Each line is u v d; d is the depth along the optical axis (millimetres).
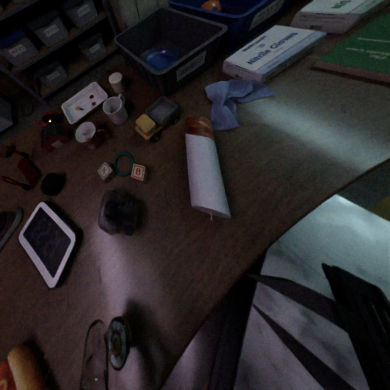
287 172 480
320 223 552
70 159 687
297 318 491
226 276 416
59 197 615
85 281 479
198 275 426
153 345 404
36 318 481
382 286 495
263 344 485
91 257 498
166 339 402
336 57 595
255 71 596
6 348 478
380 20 631
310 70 617
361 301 291
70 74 2115
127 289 448
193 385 848
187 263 438
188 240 456
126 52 720
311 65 626
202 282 420
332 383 267
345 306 306
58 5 2000
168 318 412
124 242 490
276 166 491
